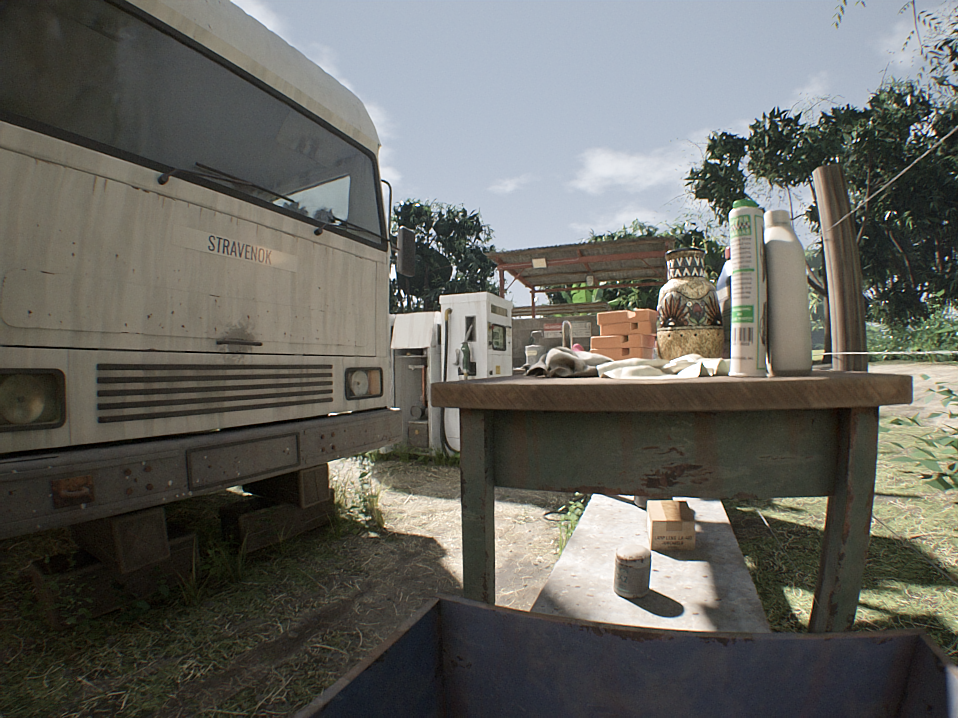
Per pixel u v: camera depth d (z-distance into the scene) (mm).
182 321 1294
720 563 1041
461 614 443
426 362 4458
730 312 704
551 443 595
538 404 533
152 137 2076
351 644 1125
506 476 620
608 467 562
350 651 1089
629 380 539
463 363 3603
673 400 469
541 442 601
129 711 672
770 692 305
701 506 1527
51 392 900
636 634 366
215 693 816
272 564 1623
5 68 1165
